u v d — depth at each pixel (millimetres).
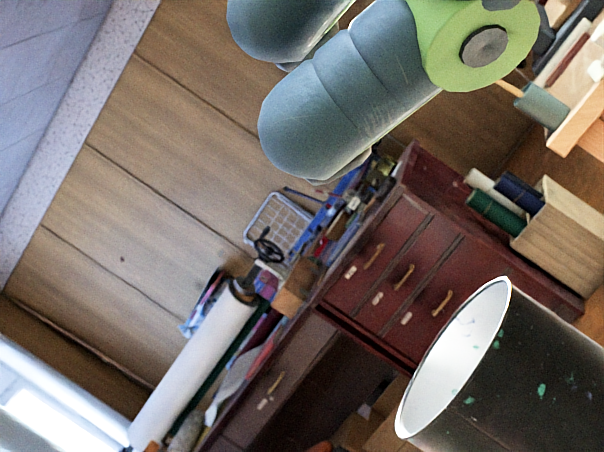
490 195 3270
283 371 3405
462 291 3129
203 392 3922
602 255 3037
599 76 1646
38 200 6925
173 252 6851
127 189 6739
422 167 3308
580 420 429
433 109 5998
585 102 1669
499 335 431
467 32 102
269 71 6172
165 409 3818
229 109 6335
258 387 3455
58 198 6894
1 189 6622
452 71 107
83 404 6684
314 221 6089
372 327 3256
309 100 110
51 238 7041
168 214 6742
